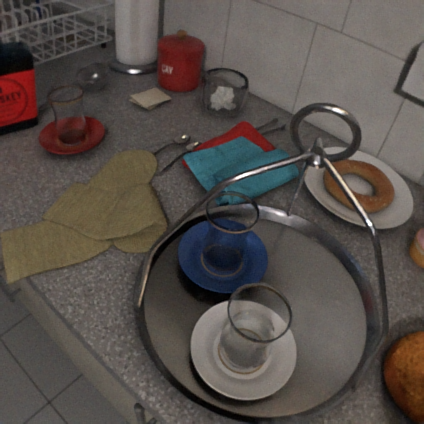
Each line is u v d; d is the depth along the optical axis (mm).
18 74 550
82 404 1128
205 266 461
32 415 1073
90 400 1142
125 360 375
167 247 481
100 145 616
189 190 565
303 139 702
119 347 384
